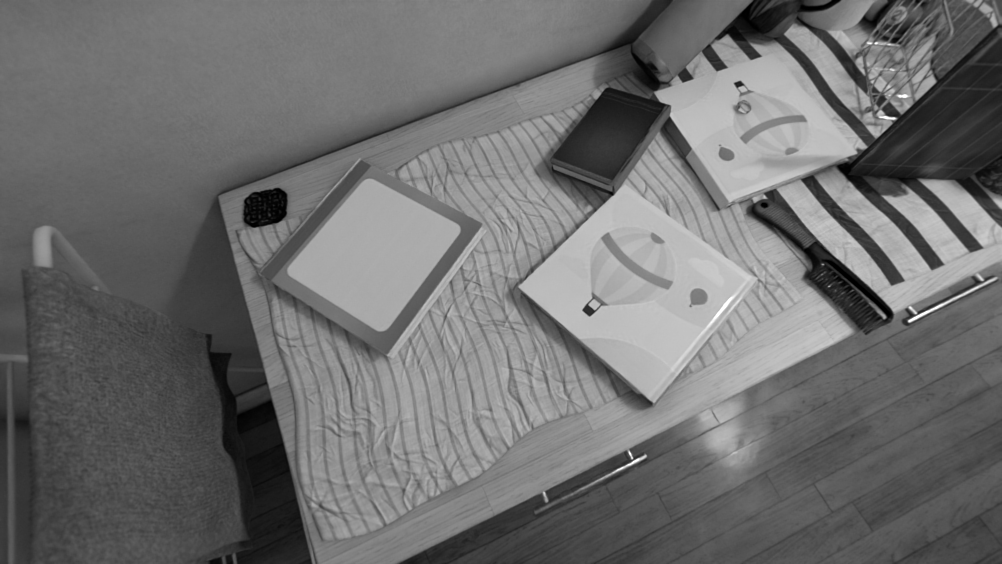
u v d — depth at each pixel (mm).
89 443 442
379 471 519
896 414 1345
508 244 619
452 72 655
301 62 548
